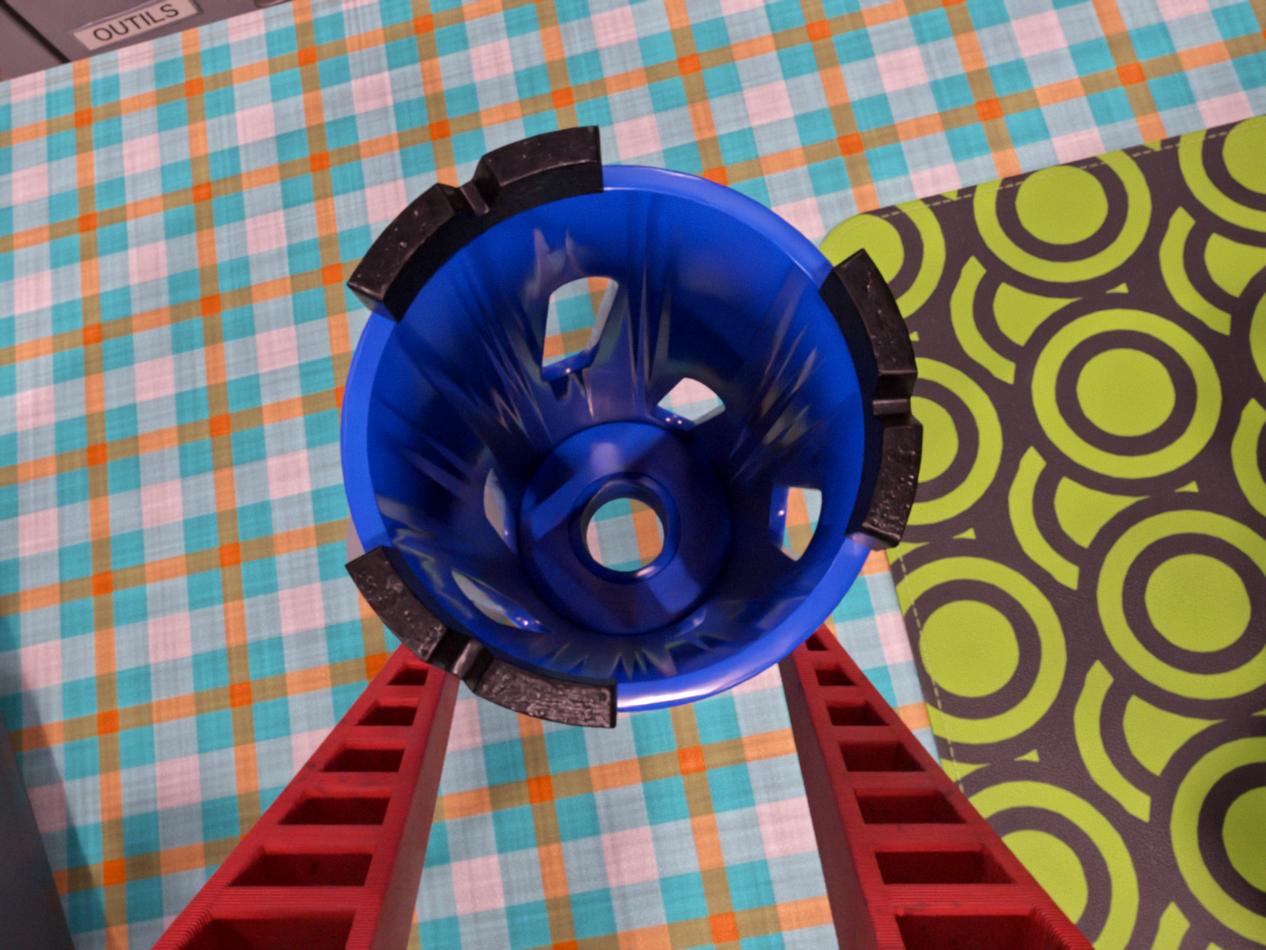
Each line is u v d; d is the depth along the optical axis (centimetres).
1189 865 32.4
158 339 43.7
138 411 42.9
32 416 43.7
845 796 11.9
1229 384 36.0
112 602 40.9
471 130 43.9
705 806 35.5
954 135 40.4
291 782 11.9
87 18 71.6
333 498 40.6
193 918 10.0
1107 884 32.7
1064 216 38.4
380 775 12.1
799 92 41.9
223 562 40.6
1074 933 10.1
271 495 41.0
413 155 44.0
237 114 46.0
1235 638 33.9
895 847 11.3
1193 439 35.7
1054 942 10.1
